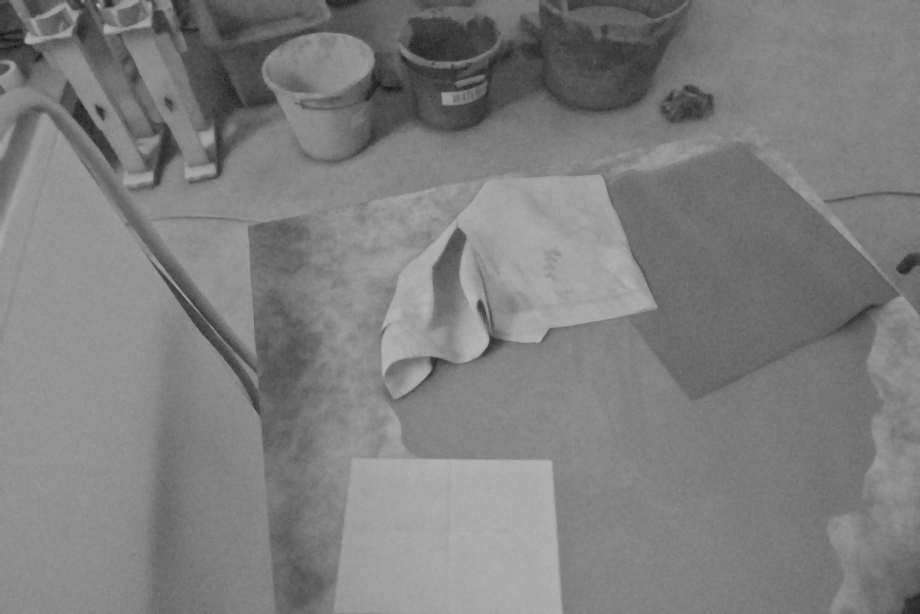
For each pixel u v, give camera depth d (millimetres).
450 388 565
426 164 1790
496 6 2324
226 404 808
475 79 1684
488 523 491
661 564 470
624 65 1760
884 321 600
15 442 365
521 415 548
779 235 661
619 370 573
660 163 744
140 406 549
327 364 584
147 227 654
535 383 567
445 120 1835
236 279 1546
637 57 1747
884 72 2037
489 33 1795
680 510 494
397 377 561
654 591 458
